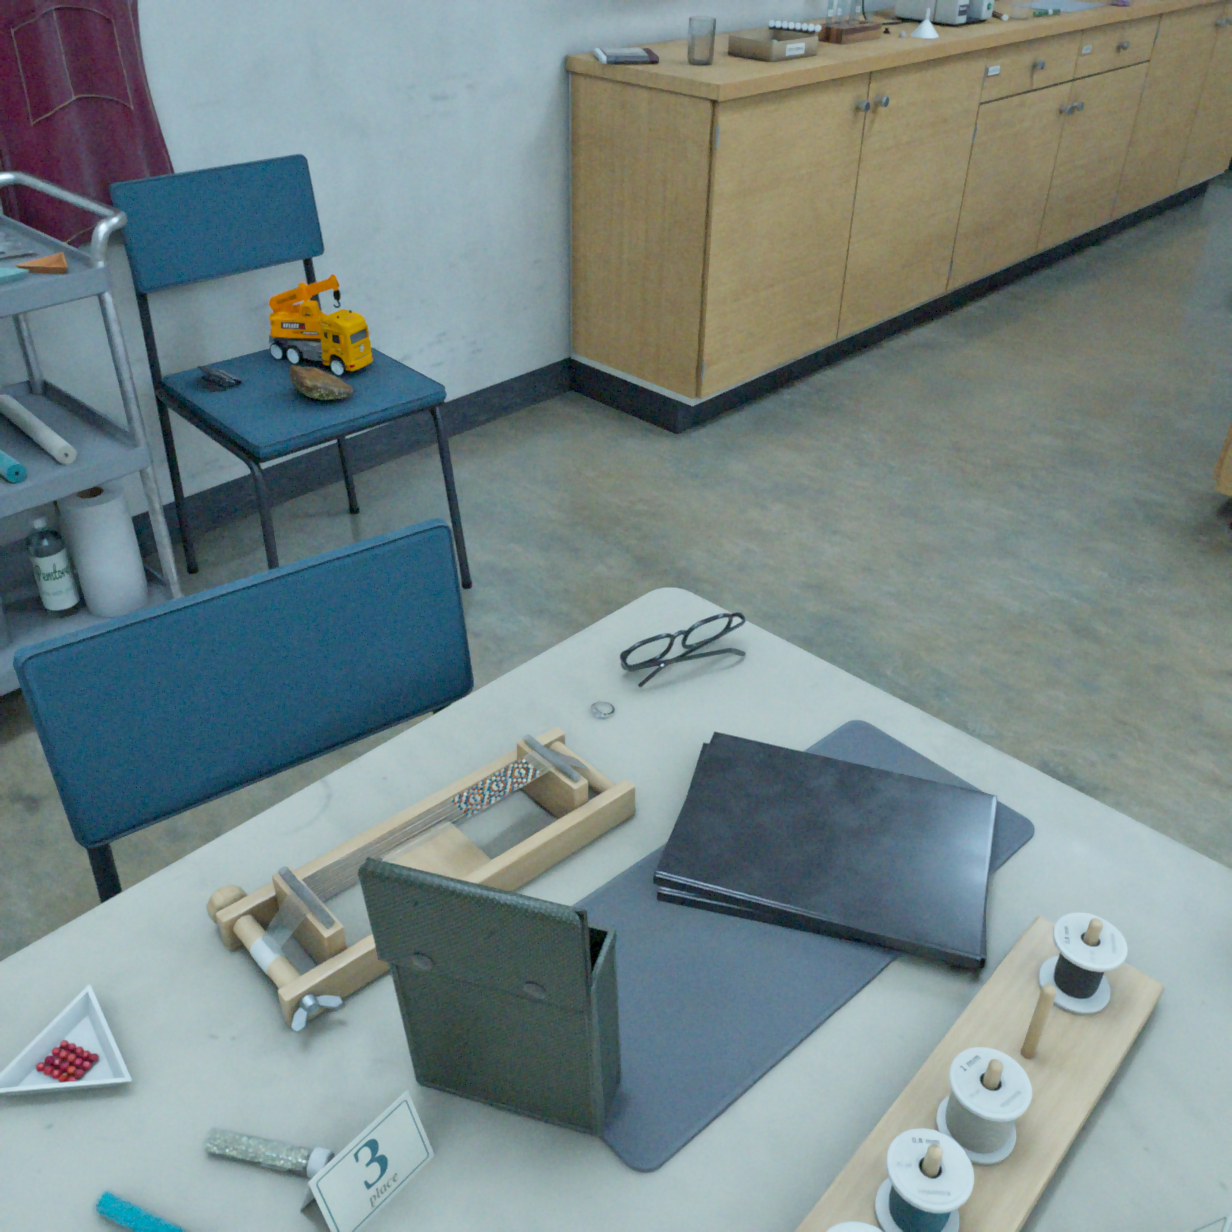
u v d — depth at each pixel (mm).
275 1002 764
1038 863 881
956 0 3432
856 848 859
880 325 3765
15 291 1739
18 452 2016
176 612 999
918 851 858
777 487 2951
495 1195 660
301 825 898
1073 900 852
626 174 2946
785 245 3094
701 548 2694
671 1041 741
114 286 2325
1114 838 905
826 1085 722
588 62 2873
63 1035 736
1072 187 4243
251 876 854
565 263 3209
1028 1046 712
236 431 2092
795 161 2979
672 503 2869
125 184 2128
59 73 2054
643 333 3127
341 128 2549
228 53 2304
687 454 3094
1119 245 4756
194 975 780
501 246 3017
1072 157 4144
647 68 2783
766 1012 761
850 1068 732
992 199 3833
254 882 849
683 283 2959
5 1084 702
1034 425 3293
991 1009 747
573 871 865
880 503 2892
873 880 834
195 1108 700
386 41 2544
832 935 813
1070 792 948
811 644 2387
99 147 2169
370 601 1107
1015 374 3600
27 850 1869
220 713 1054
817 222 3158
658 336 3093
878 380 3537
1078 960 724
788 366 3465
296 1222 645
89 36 2064
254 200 2294
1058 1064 715
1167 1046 751
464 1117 699
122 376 1921
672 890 834
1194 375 3624
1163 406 3422
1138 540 2768
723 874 835
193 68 2266
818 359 3573
